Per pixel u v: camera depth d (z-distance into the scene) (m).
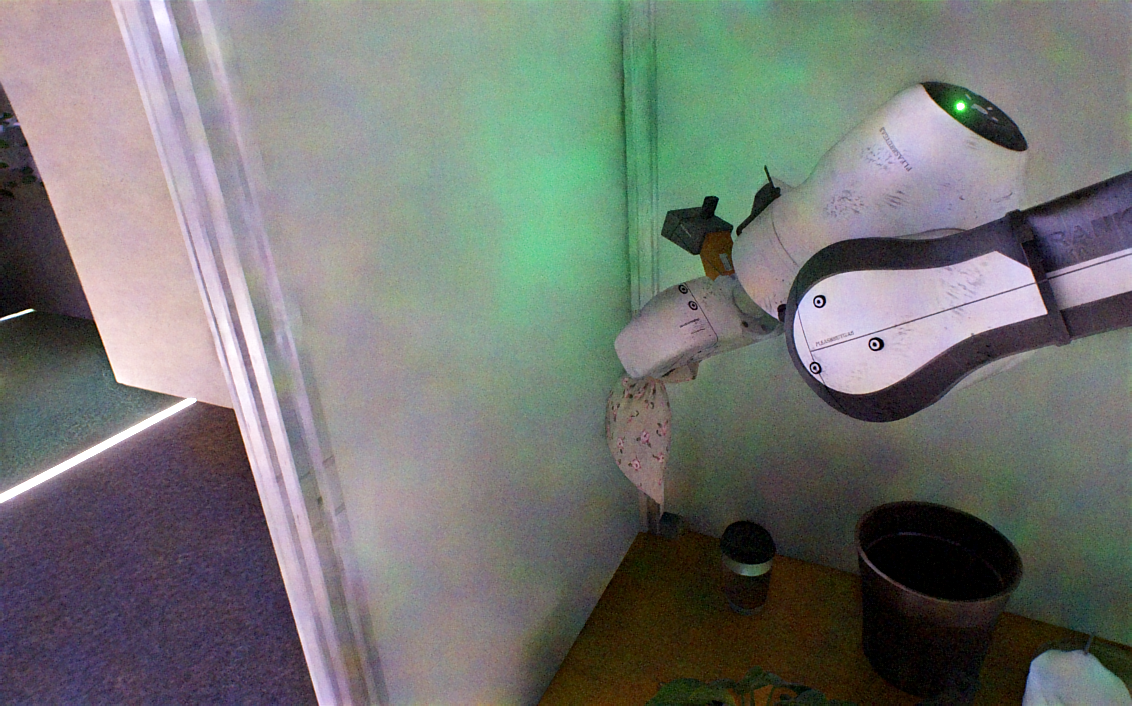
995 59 0.675
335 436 0.468
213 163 0.333
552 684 0.834
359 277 0.469
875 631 0.796
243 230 0.352
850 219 0.448
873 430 0.872
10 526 2.484
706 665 0.844
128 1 0.314
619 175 0.833
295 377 0.397
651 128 0.824
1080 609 0.846
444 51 0.519
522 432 0.697
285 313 0.381
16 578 2.233
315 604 0.456
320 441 0.415
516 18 0.598
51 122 2.416
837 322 0.368
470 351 0.596
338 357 0.461
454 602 0.625
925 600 0.718
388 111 0.475
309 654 0.474
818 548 0.973
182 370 2.659
